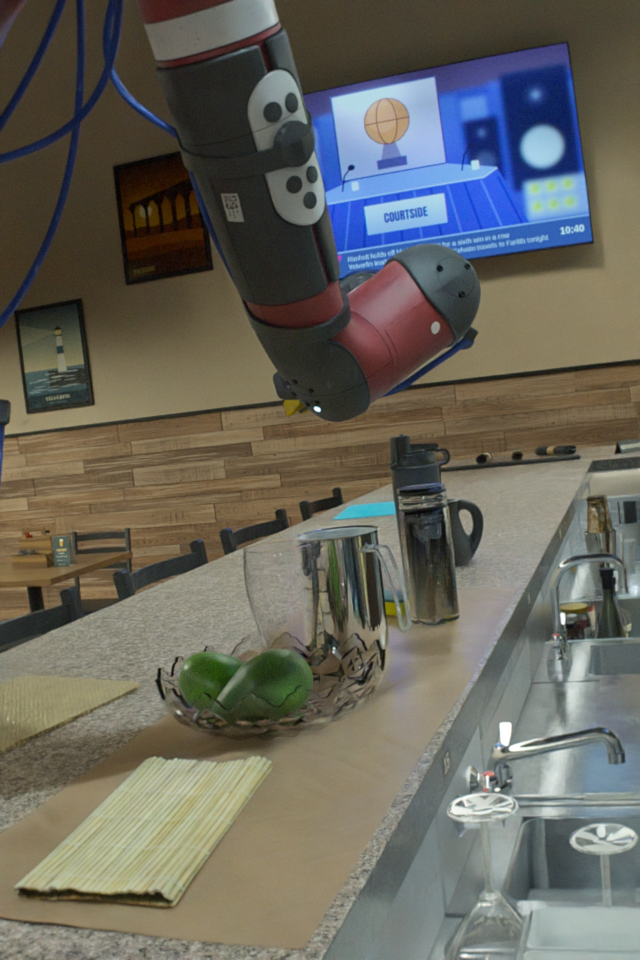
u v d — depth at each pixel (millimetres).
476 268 5446
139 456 6204
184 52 616
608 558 2087
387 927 896
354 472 5776
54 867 648
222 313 5942
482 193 5207
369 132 5336
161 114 5932
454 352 867
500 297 5423
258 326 745
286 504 5931
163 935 564
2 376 6479
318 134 5423
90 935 572
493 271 5419
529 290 5370
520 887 1275
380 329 780
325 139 5416
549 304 5344
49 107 6169
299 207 677
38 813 780
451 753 885
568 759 1555
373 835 679
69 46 6082
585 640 2297
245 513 6020
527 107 5062
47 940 569
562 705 1829
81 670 1270
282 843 681
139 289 6098
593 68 5131
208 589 1797
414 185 5309
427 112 5224
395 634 1273
